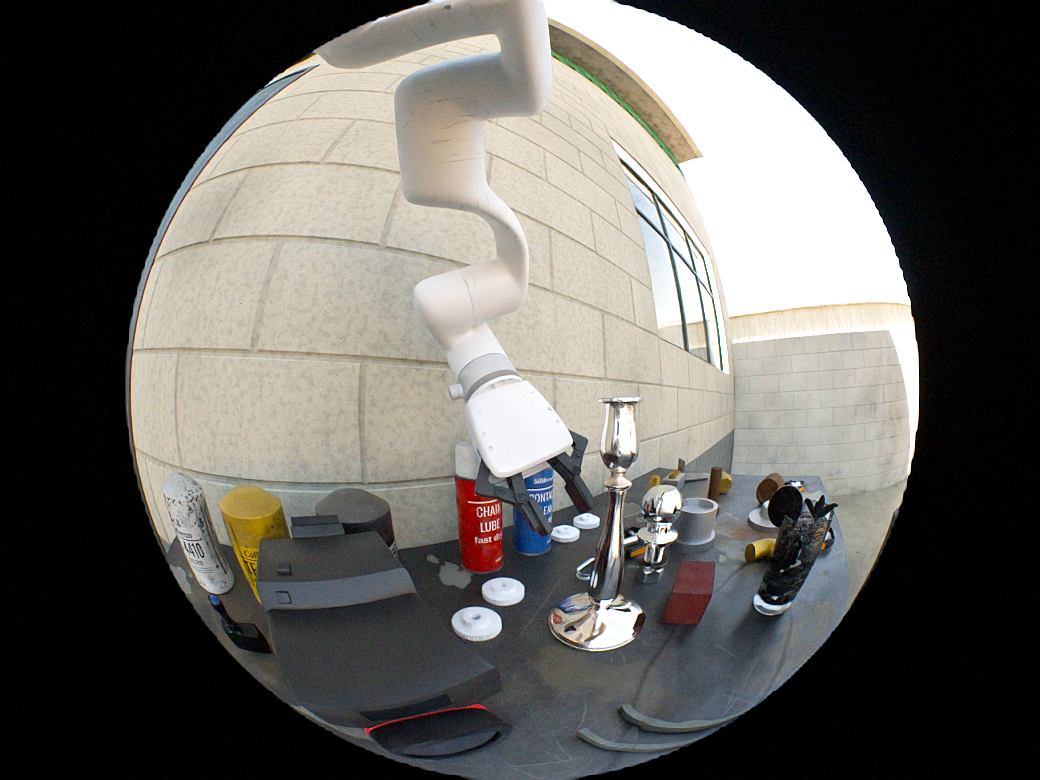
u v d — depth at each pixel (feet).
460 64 0.260
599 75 4.860
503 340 1.747
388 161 1.205
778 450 6.252
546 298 2.005
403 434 1.327
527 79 0.299
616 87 5.446
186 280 0.377
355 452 1.158
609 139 3.462
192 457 0.468
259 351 0.848
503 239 0.906
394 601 0.388
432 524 1.377
